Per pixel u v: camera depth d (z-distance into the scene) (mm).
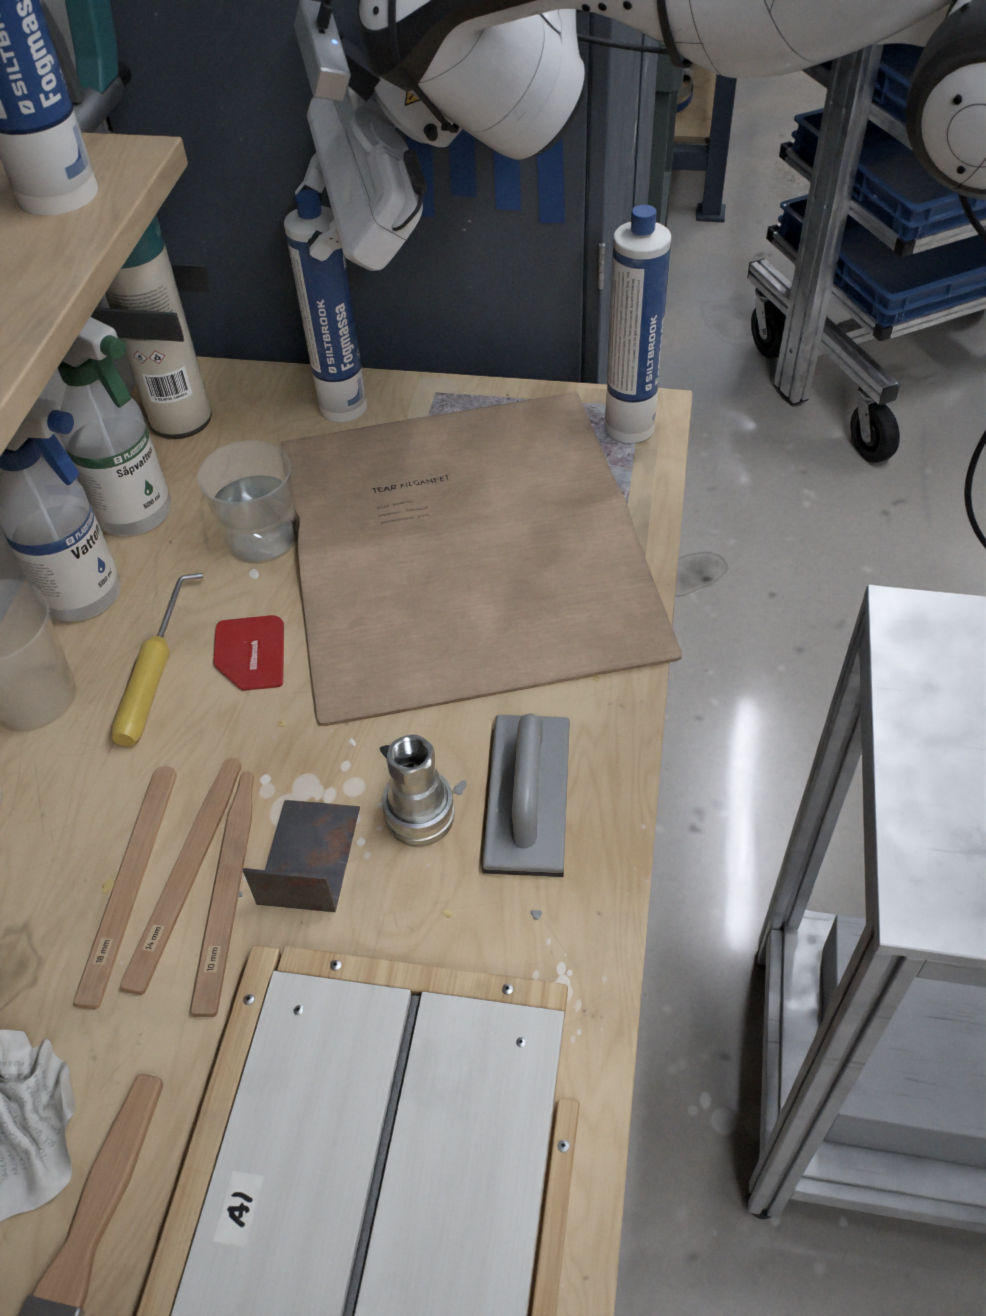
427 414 1211
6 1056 767
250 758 942
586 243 1173
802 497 2406
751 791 1959
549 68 846
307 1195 703
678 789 1967
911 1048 1423
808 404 2595
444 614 1026
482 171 1127
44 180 703
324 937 840
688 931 1802
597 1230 709
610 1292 688
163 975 826
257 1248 685
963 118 596
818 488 2421
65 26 1064
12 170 701
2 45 643
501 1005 774
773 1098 1501
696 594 2246
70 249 694
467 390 1234
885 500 2391
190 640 1025
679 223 3088
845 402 2594
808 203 2282
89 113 955
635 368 1098
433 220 1176
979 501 2379
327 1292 669
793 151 2348
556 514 1092
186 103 1123
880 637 1114
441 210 1166
